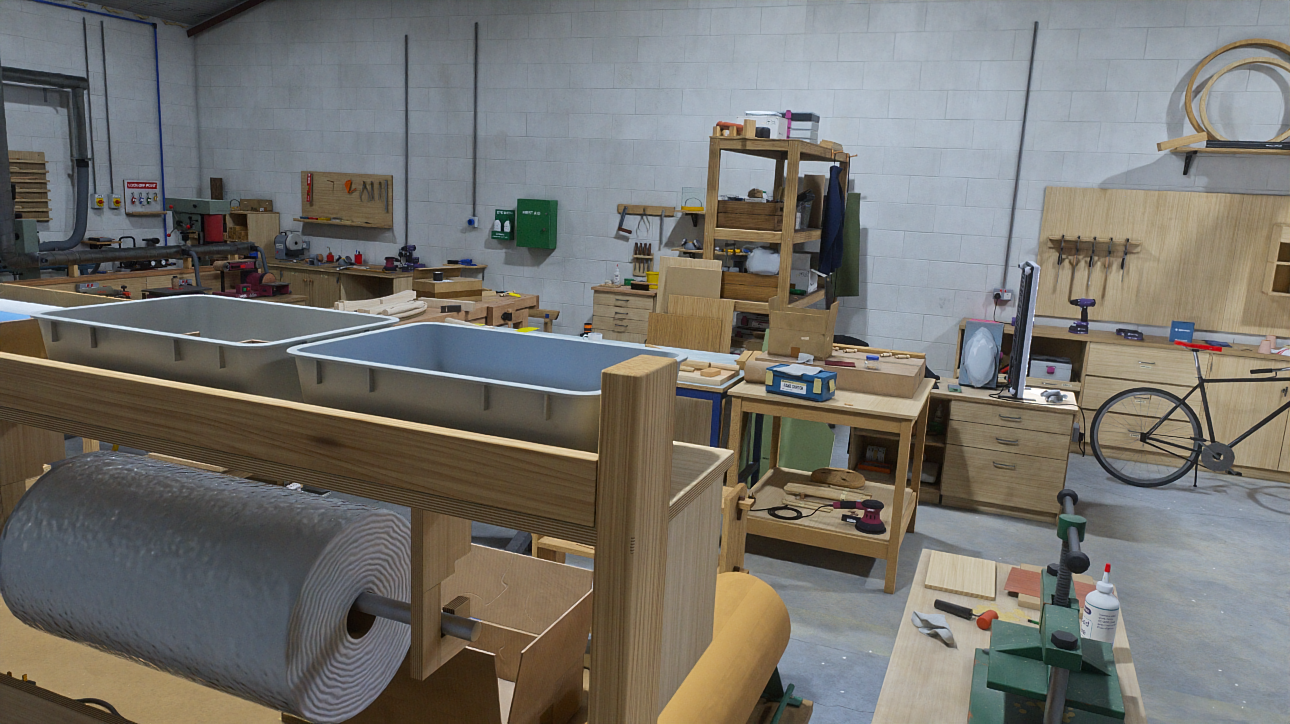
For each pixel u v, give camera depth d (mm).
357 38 9270
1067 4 6787
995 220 7211
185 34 9999
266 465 933
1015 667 1735
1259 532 5339
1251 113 6453
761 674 1462
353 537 1119
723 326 6027
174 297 1282
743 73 7803
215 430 953
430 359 1165
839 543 4338
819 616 4008
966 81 7136
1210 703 3451
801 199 6384
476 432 876
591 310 8721
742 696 1371
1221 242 6629
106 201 9366
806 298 6474
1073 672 1727
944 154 7281
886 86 7371
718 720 1280
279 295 7793
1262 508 5780
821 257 6677
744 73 7800
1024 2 6895
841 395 4423
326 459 900
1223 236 6618
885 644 3786
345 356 1029
